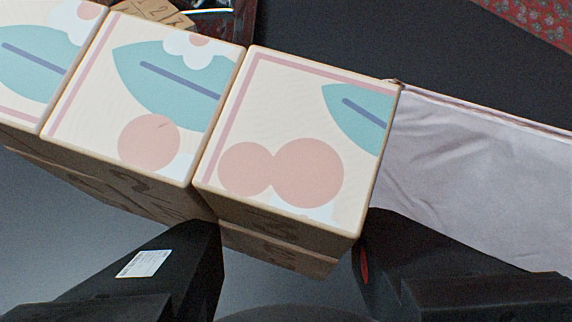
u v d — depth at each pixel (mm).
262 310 66
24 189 514
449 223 399
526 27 623
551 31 594
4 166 540
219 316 403
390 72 592
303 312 65
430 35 635
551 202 324
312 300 405
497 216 362
